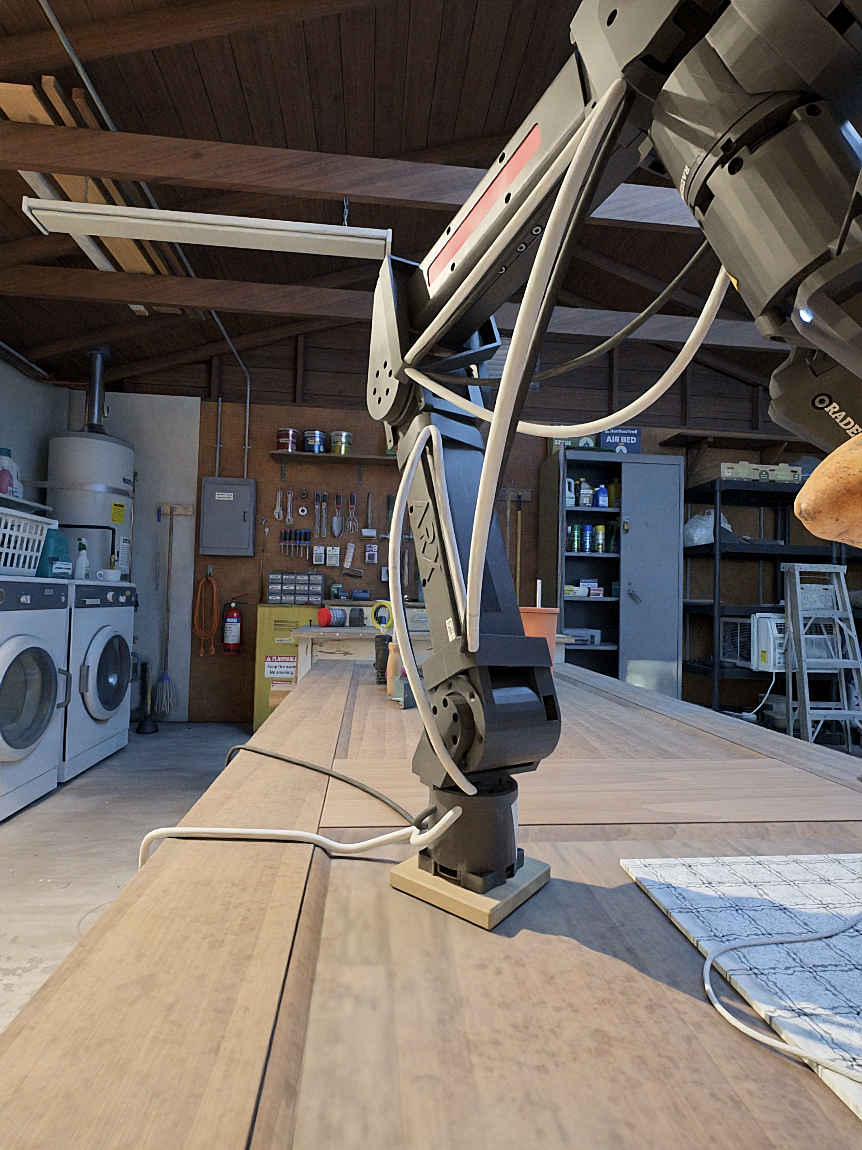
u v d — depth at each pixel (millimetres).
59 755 2624
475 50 2420
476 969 296
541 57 2554
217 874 369
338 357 4291
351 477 4180
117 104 2188
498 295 406
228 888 352
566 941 323
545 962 303
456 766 345
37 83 2027
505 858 362
